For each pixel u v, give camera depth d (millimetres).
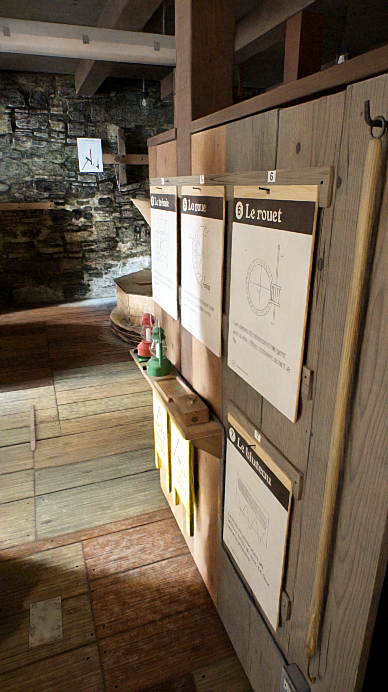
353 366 840
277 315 1040
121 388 3944
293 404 1017
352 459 877
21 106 5926
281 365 1049
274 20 3523
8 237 6393
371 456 823
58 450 3028
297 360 980
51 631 1791
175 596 1945
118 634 1783
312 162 881
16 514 2438
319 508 1014
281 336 1034
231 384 1415
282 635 1288
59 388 3957
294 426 1076
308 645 1056
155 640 1757
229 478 1476
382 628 1797
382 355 763
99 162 6445
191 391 1745
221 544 1672
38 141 6125
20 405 3652
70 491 2620
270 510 1210
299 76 3365
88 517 2412
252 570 1377
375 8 3838
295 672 1197
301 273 927
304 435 1037
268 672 1423
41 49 1736
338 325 867
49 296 6852
